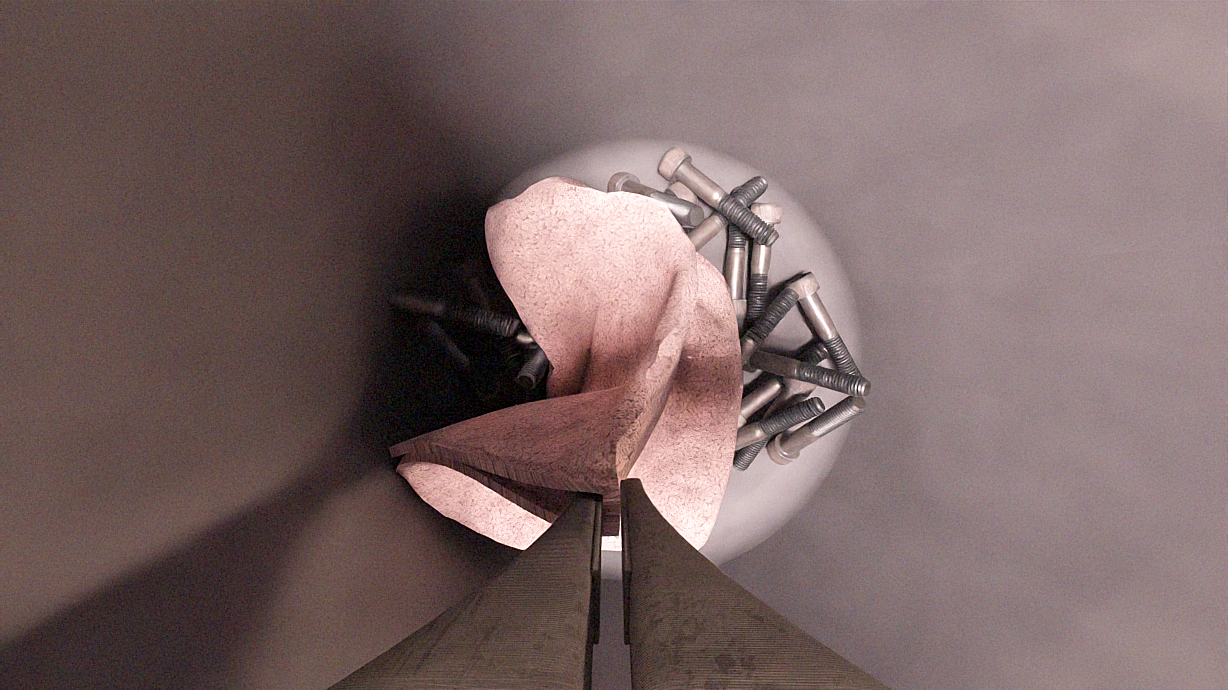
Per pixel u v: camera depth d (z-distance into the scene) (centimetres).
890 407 24.7
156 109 8.3
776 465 29.2
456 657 6.0
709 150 25.3
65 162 7.6
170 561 11.3
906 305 22.9
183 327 11.1
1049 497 16.9
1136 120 11.7
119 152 8.2
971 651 17.1
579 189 18.4
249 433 14.0
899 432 23.9
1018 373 18.1
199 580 12.0
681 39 16.1
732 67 17.6
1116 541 14.8
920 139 16.9
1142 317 13.9
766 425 25.5
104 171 8.2
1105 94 11.8
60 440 9.0
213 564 12.5
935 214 18.9
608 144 25.1
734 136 23.0
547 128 21.1
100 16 6.8
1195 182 11.6
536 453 12.8
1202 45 9.9
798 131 20.5
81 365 9.1
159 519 11.2
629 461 10.8
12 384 8.1
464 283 25.4
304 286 15.0
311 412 16.9
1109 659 14.1
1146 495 14.3
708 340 21.6
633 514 9.7
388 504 20.8
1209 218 11.7
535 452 12.9
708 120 22.1
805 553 25.4
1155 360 13.9
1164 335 13.5
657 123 23.0
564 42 15.1
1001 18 11.9
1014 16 11.7
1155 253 13.0
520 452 13.1
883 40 14.2
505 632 6.5
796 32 15.0
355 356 19.5
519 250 19.5
